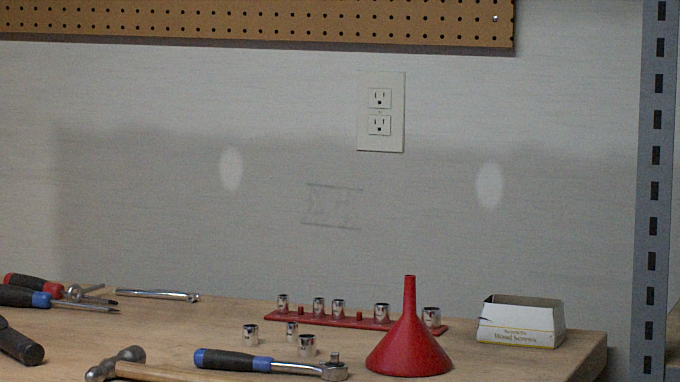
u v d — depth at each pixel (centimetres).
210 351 197.3
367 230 233.7
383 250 233.2
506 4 219.5
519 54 222.2
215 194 241.6
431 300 231.7
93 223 249.7
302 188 236.4
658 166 166.5
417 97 228.2
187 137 241.9
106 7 241.2
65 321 222.2
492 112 224.7
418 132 228.9
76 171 249.5
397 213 231.7
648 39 165.1
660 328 168.8
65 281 252.9
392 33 225.8
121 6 240.3
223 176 240.7
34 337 212.7
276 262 239.5
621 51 217.1
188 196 243.2
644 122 166.4
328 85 232.8
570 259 223.6
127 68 243.9
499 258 227.2
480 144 225.9
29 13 246.0
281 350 207.3
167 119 242.7
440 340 213.7
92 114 247.1
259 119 237.3
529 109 222.7
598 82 218.8
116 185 247.3
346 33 228.3
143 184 245.6
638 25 215.9
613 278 221.8
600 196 220.9
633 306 169.5
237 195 240.3
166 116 242.7
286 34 231.5
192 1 236.0
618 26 216.8
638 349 169.9
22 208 253.8
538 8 220.3
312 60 233.1
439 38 223.5
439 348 198.3
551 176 222.9
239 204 240.4
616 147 219.2
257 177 238.7
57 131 249.7
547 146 222.6
